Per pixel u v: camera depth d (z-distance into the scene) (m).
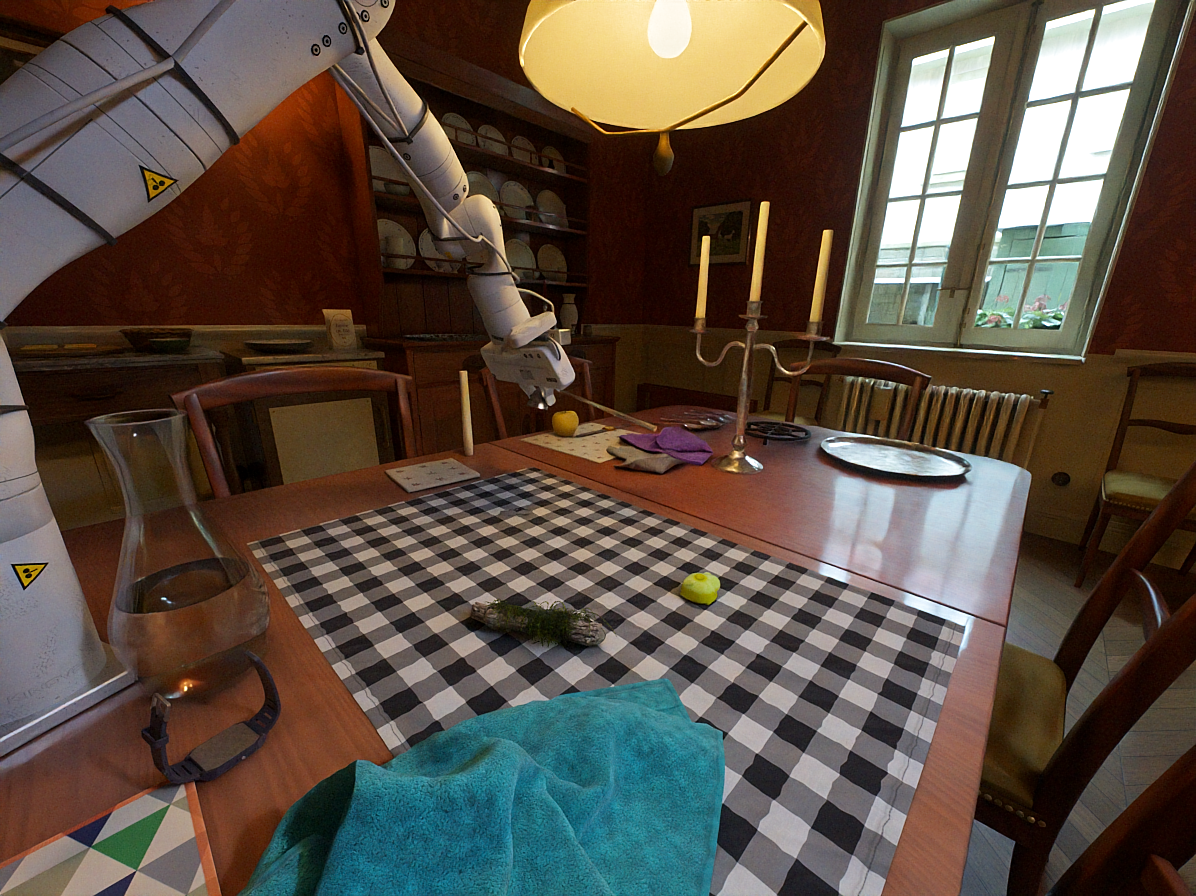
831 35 2.666
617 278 3.677
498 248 0.684
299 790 0.326
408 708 0.395
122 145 0.313
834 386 3.056
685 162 3.435
